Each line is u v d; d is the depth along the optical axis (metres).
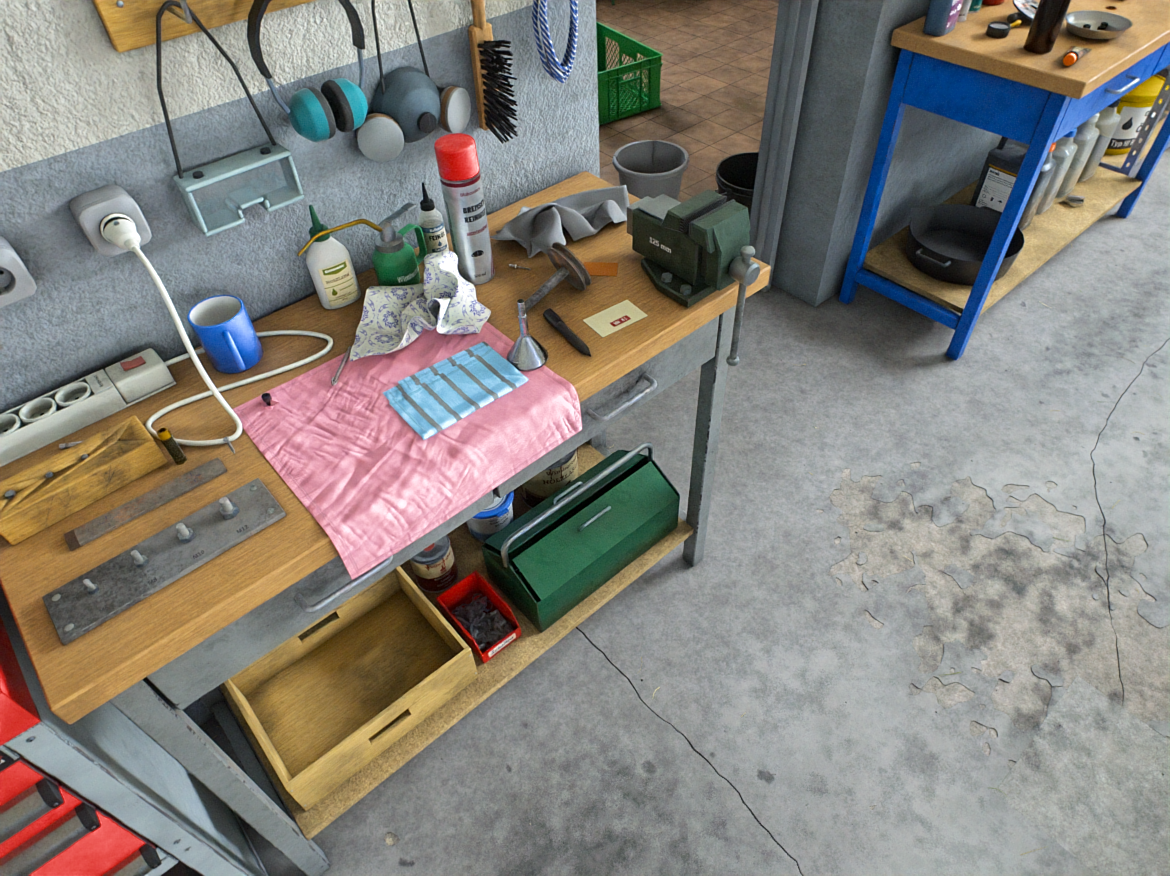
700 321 1.250
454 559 1.741
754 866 1.476
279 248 1.224
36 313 1.040
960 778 1.575
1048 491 2.087
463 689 1.579
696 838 1.514
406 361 1.165
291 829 1.325
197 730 1.051
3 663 0.860
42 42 0.890
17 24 0.867
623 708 1.703
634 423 2.320
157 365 1.115
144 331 1.151
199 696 0.994
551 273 1.316
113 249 1.014
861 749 1.623
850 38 2.091
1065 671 1.729
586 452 2.027
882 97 2.226
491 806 1.569
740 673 1.751
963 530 2.006
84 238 1.029
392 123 1.175
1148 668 1.727
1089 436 2.218
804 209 2.505
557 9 1.333
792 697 1.707
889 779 1.579
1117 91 1.997
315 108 1.055
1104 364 2.429
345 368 1.159
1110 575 1.898
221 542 0.930
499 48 1.200
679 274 1.257
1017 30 2.016
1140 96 2.928
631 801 1.567
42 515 0.951
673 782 1.590
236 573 0.908
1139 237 2.915
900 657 1.764
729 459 2.205
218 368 1.154
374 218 1.311
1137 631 1.791
